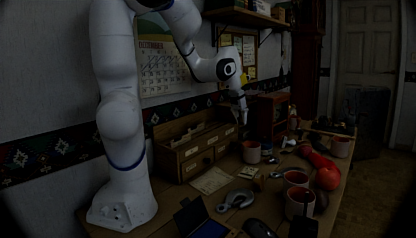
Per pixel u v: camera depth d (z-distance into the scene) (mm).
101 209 532
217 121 1055
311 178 739
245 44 1267
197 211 546
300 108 2008
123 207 532
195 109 995
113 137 441
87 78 606
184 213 519
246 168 826
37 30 486
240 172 803
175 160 725
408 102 2144
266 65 1559
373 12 2317
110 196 543
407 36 2033
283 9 1310
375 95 2017
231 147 980
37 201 516
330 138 1086
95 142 644
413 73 2057
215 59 760
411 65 2060
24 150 488
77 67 579
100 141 657
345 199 1572
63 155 570
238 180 758
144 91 757
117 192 539
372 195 1563
